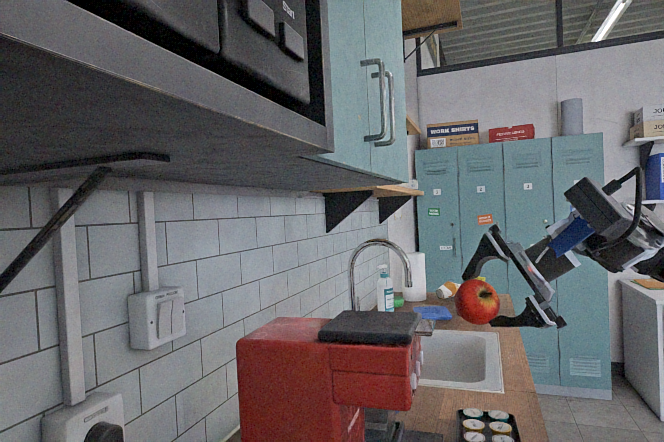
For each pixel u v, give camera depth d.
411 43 3.447
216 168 0.578
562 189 2.854
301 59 0.294
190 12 0.187
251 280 0.971
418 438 0.768
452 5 2.589
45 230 0.343
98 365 0.586
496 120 3.444
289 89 0.281
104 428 0.519
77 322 0.541
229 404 0.872
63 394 0.534
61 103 0.168
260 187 1.000
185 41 0.191
